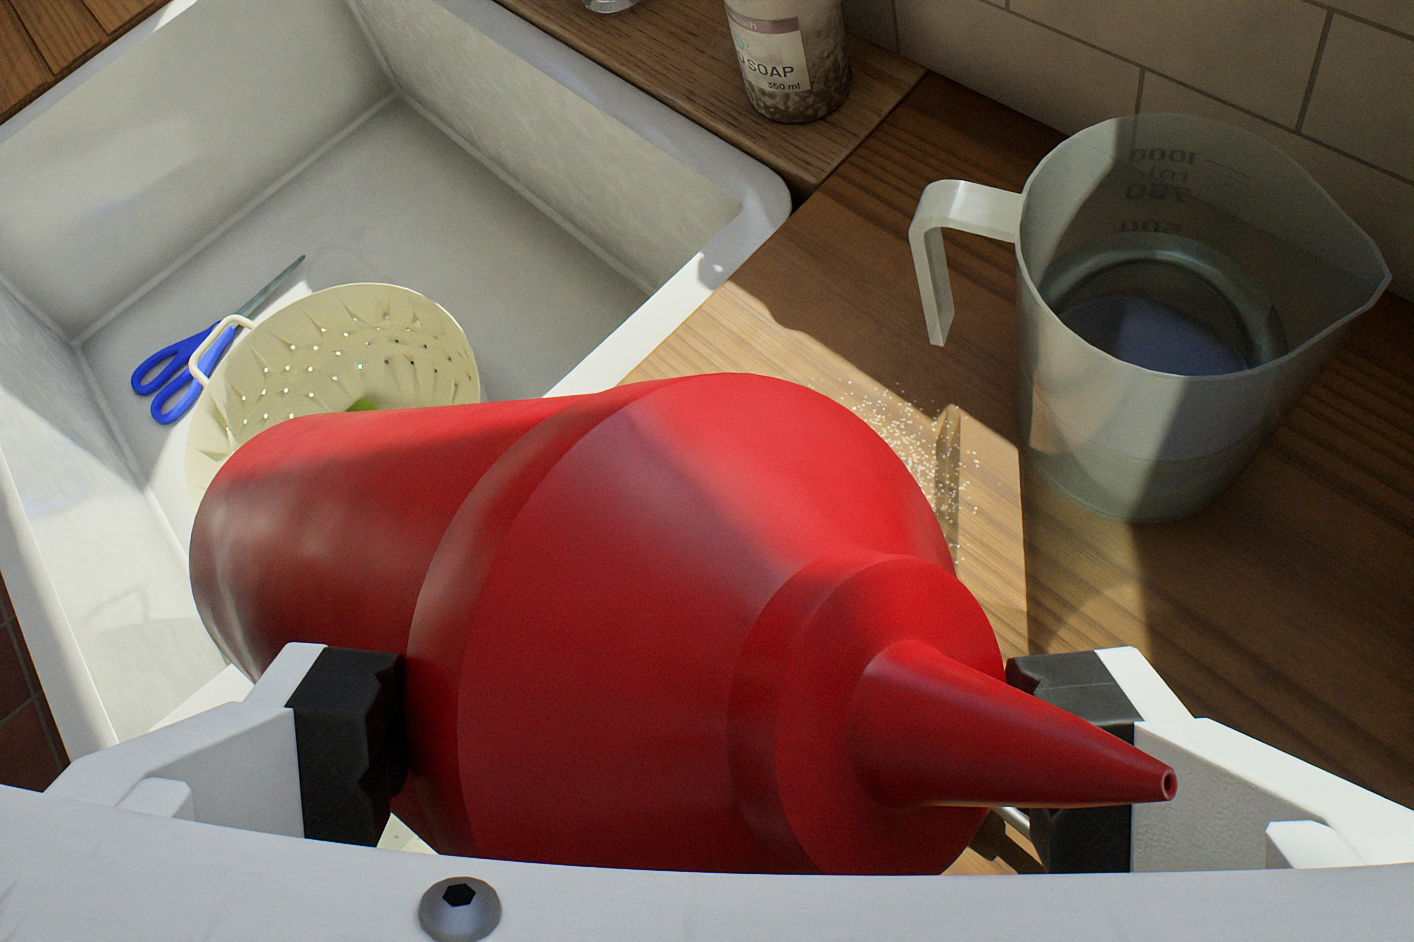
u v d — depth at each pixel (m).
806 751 0.089
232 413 0.774
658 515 0.111
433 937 0.059
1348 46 0.351
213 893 0.063
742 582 0.104
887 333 0.478
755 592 0.103
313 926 0.060
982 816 0.094
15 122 0.887
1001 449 0.416
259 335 0.790
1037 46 0.501
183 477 0.823
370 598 0.135
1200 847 0.079
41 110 0.887
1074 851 0.087
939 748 0.084
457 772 0.099
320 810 0.101
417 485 0.147
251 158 1.030
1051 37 0.489
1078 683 0.095
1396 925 0.050
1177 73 0.433
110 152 0.936
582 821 0.095
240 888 0.064
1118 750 0.073
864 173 0.552
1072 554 0.373
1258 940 0.052
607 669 0.100
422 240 0.941
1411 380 0.366
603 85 0.685
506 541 0.111
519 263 0.886
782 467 0.118
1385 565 0.324
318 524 0.170
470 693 0.102
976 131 0.546
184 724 0.098
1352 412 0.367
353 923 0.060
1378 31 0.337
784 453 0.120
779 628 0.097
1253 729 0.305
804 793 0.087
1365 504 0.342
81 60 0.919
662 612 0.103
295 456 0.215
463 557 0.116
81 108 0.904
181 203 1.000
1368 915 0.052
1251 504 0.359
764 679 0.093
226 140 1.006
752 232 0.561
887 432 0.441
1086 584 0.362
